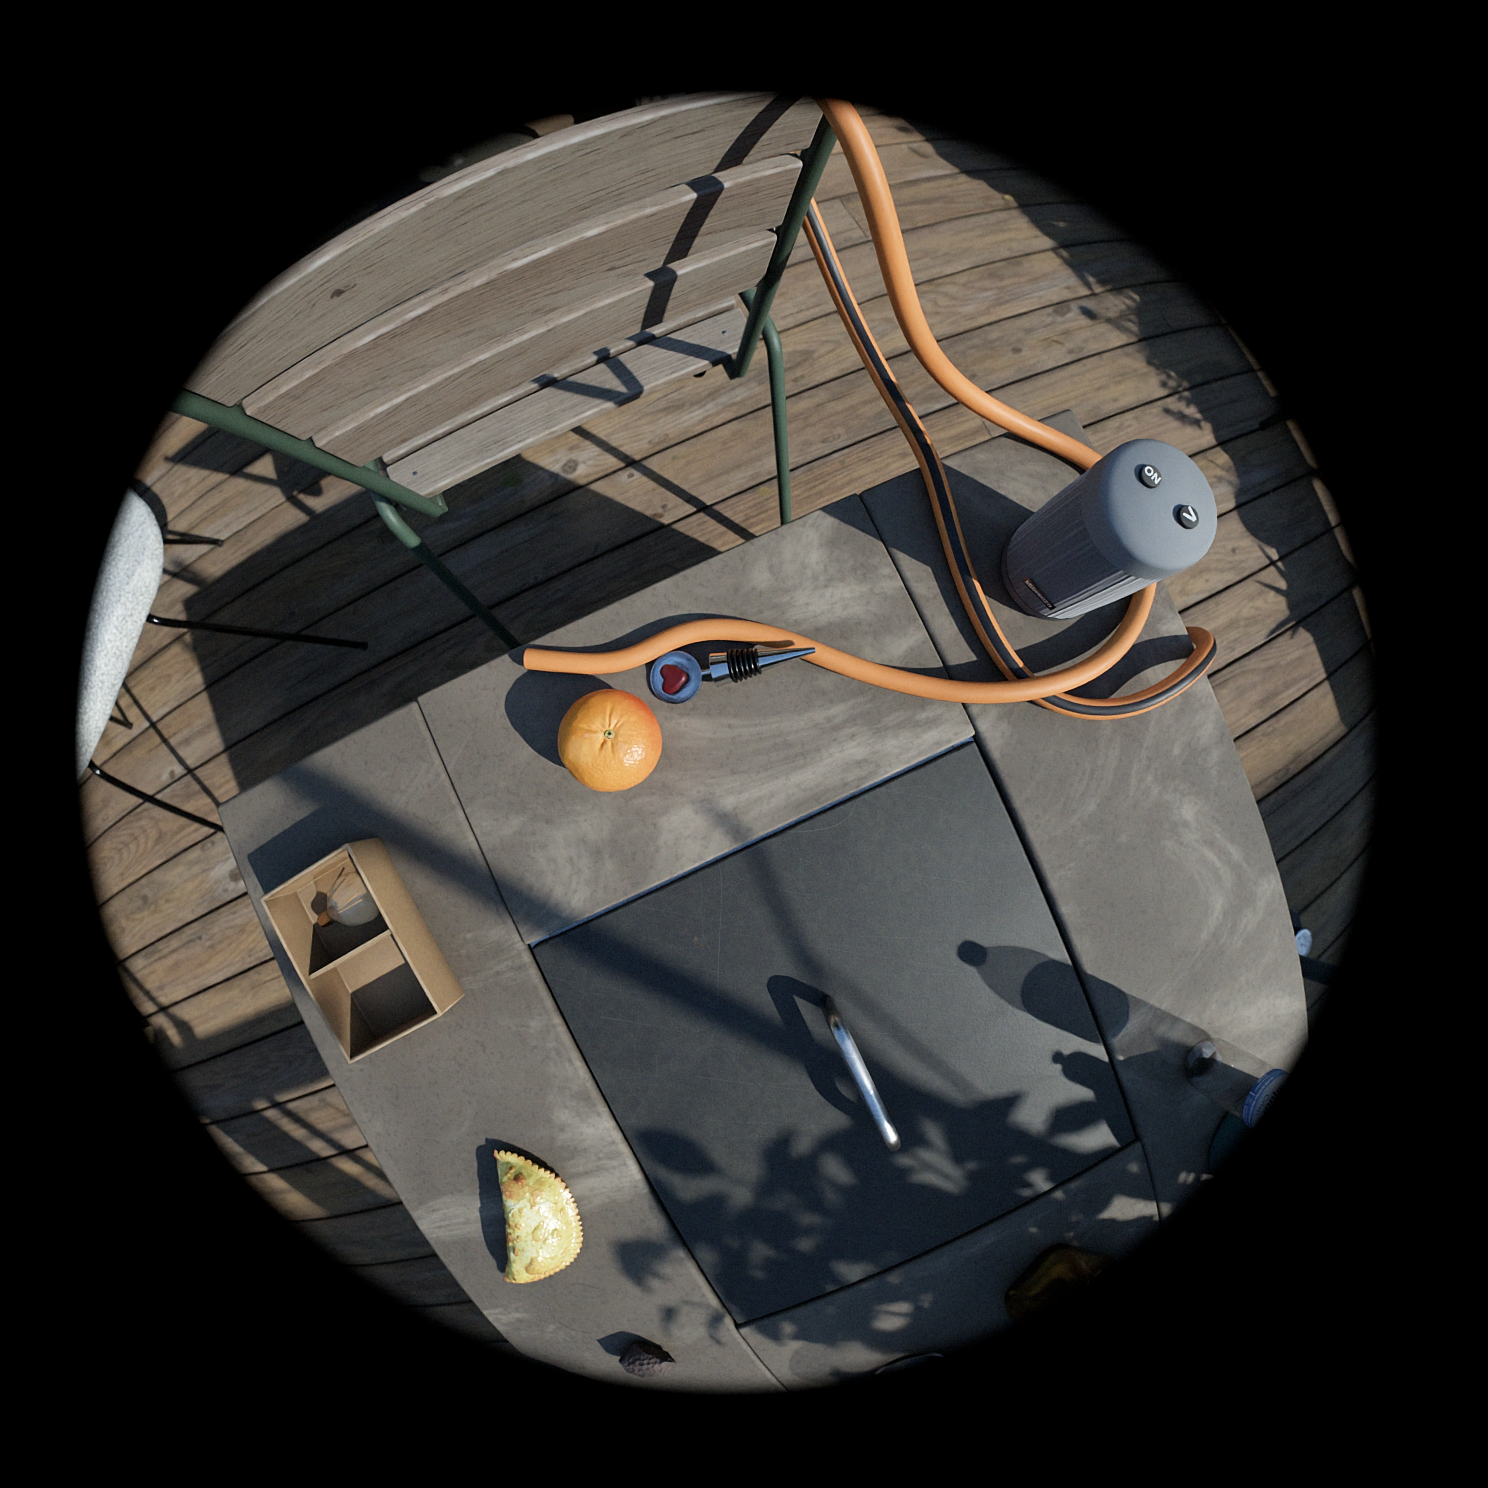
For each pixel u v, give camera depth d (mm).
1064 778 422
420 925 410
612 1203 409
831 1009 393
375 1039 409
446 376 377
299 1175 1019
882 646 426
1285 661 1059
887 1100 413
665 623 427
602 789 384
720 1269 407
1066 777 422
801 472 1074
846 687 425
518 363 407
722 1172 411
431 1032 415
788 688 425
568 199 258
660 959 418
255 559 1072
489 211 240
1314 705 1055
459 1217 408
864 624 427
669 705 424
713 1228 409
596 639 427
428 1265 1012
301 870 420
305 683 1061
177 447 1085
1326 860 1041
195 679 1062
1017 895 419
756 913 419
